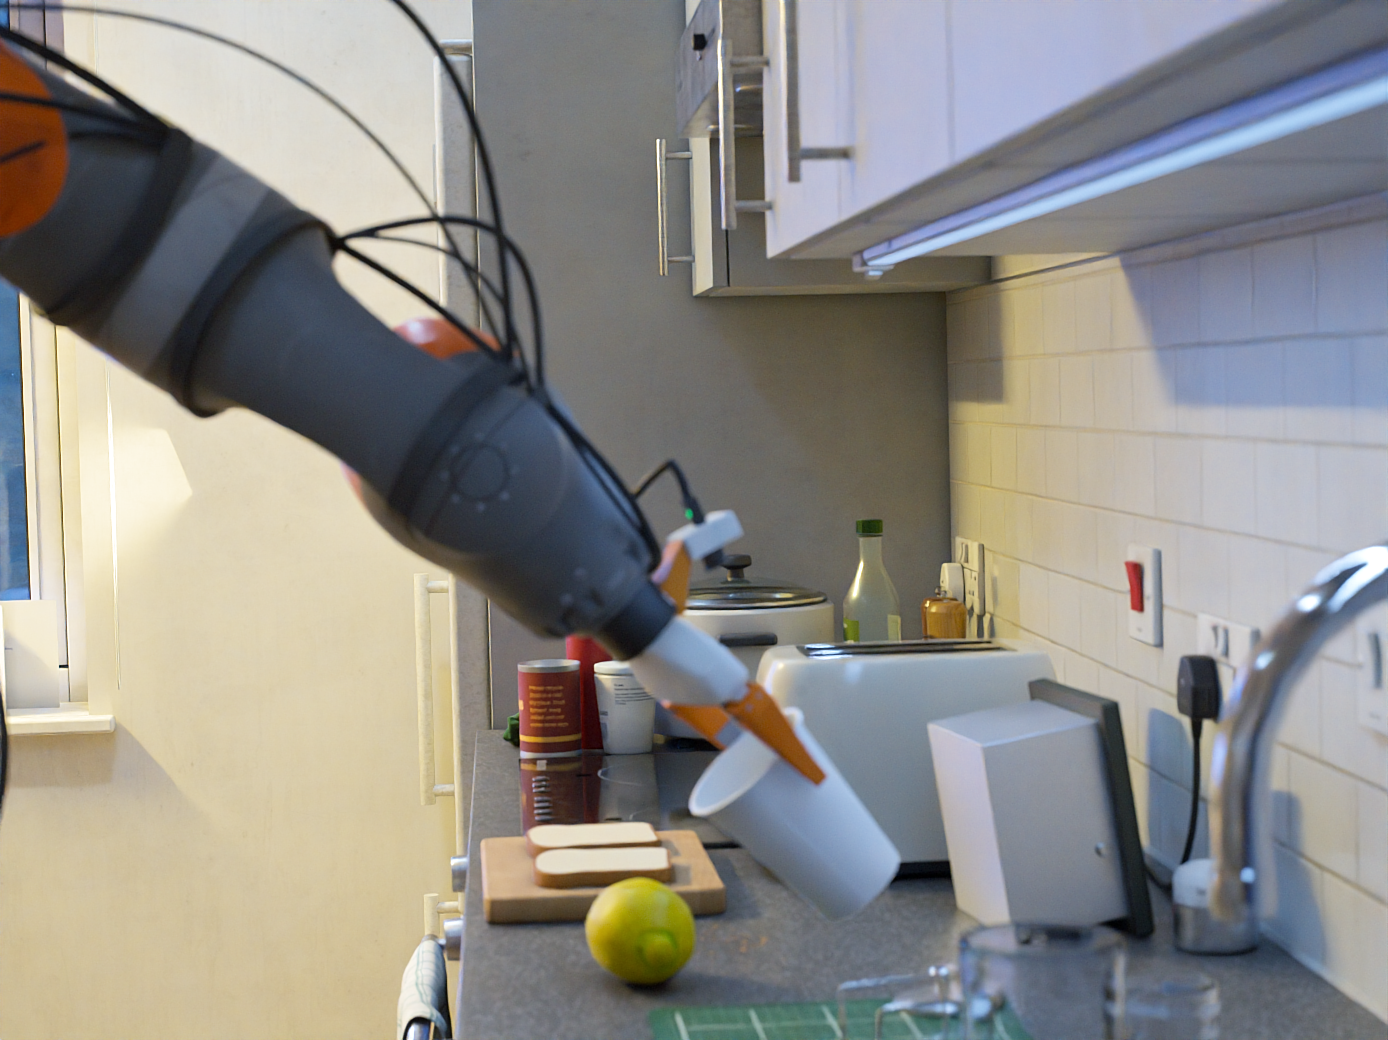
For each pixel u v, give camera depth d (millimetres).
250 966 3824
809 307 3239
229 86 3760
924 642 2305
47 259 1402
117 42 3745
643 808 2559
